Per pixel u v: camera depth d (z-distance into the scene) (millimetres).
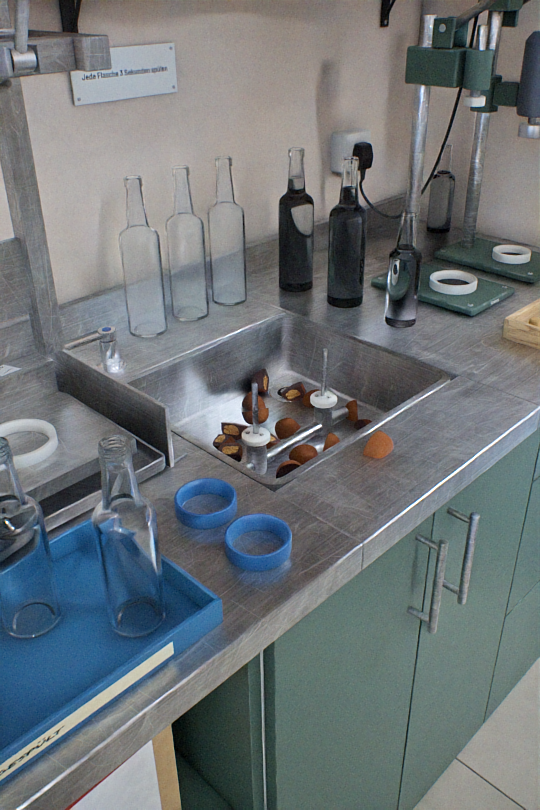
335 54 1493
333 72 1506
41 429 898
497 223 1696
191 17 1224
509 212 1666
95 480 887
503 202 1667
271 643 785
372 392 1247
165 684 638
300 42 1415
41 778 565
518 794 1479
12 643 673
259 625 698
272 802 929
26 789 557
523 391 1076
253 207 1476
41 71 664
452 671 1241
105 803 825
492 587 1240
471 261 1524
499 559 1215
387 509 843
